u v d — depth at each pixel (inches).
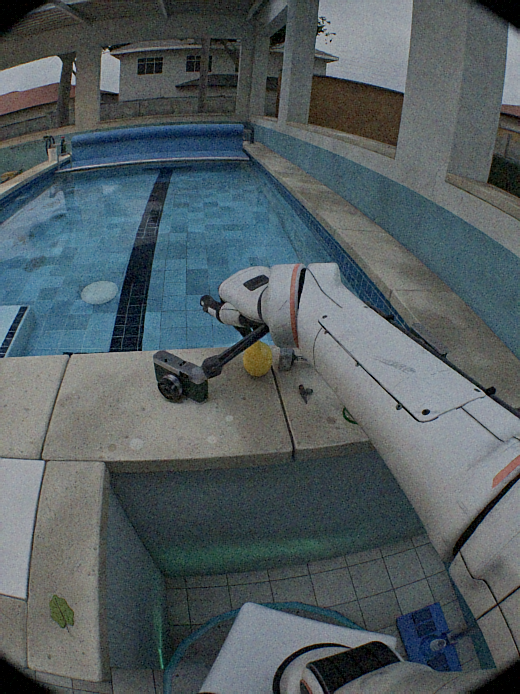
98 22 141.15
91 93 175.07
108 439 22.99
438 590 41.17
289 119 121.44
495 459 4.69
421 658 31.31
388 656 10.90
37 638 11.13
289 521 34.17
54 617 12.45
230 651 17.06
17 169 193.42
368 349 8.84
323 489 30.64
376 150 61.46
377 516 38.39
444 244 46.62
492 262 37.32
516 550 3.59
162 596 37.26
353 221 65.09
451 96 36.98
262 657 16.82
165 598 39.00
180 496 27.64
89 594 14.22
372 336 9.37
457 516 4.66
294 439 24.65
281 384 28.81
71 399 25.45
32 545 15.97
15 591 13.01
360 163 69.28
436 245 48.58
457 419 6.04
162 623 32.74
